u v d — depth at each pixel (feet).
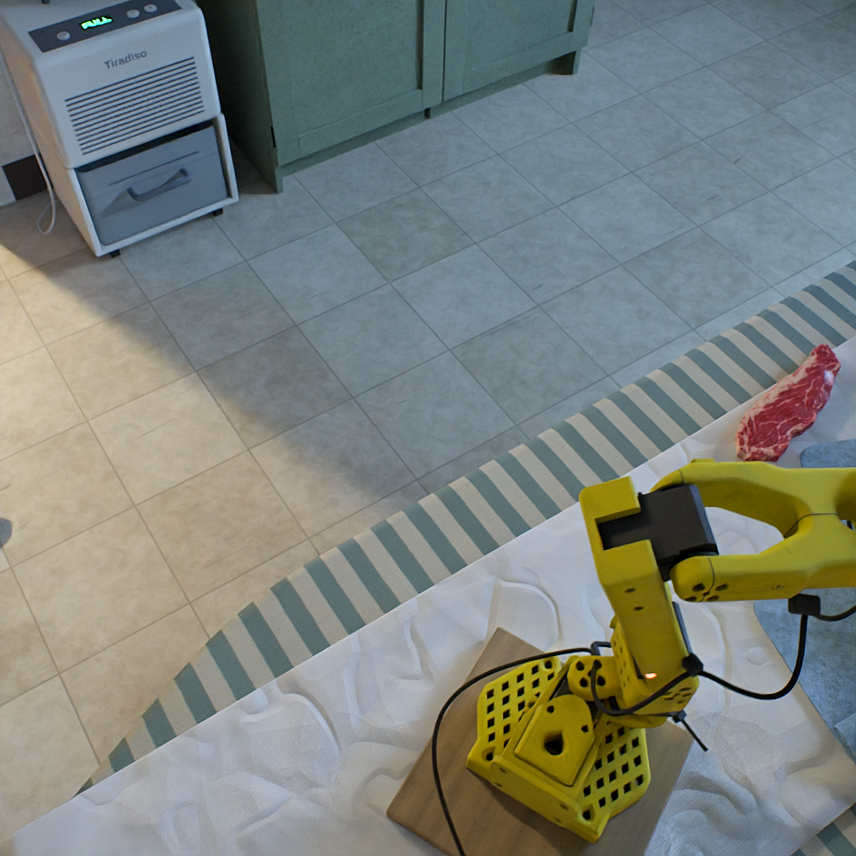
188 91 6.217
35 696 4.984
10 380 6.257
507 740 1.898
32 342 6.456
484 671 2.036
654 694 1.537
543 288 6.781
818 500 1.379
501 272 6.876
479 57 7.521
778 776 1.935
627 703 1.731
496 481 2.373
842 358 2.607
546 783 1.672
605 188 7.436
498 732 1.900
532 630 2.124
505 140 7.790
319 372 6.308
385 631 2.123
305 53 6.582
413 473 5.831
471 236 7.102
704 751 1.789
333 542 5.540
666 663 1.487
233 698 2.039
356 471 5.838
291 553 5.496
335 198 7.353
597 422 2.485
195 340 6.473
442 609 2.154
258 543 5.534
